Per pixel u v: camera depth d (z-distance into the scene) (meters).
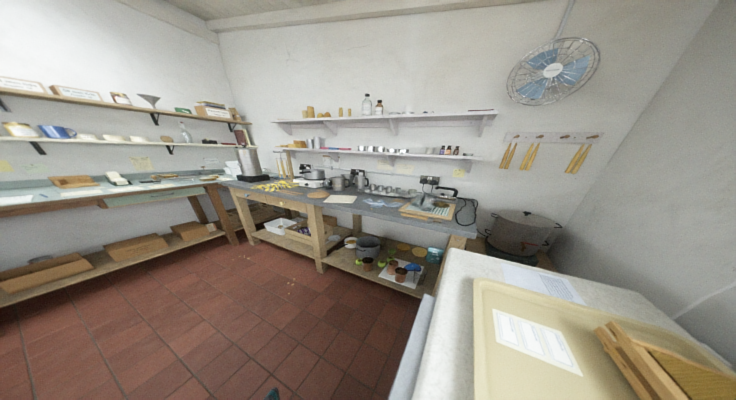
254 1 1.226
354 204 1.059
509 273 0.559
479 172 1.205
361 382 0.798
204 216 1.921
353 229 1.853
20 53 1.021
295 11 1.232
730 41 0.575
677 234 0.559
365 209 0.980
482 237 1.382
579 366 0.315
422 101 1.176
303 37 1.335
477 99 1.051
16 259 1.163
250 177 1.505
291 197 1.176
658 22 0.710
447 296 0.459
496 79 0.980
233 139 2.029
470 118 1.034
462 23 0.947
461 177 1.266
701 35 0.666
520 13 0.850
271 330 1.003
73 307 1.089
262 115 1.846
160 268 1.451
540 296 0.443
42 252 1.233
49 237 1.240
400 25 1.061
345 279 1.416
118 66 1.295
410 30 1.051
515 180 1.136
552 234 1.172
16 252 1.157
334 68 1.332
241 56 1.652
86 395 0.720
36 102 1.091
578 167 0.942
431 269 1.341
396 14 1.037
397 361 0.881
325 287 1.327
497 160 1.133
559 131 0.959
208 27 1.609
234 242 1.802
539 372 0.303
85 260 1.161
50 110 1.133
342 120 1.310
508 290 0.472
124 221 1.507
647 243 0.634
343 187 1.377
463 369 0.306
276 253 1.719
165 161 1.619
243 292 1.251
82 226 1.341
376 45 1.156
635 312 0.435
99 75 1.243
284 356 0.882
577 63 0.733
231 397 0.731
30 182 1.130
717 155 0.523
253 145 2.110
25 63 1.039
